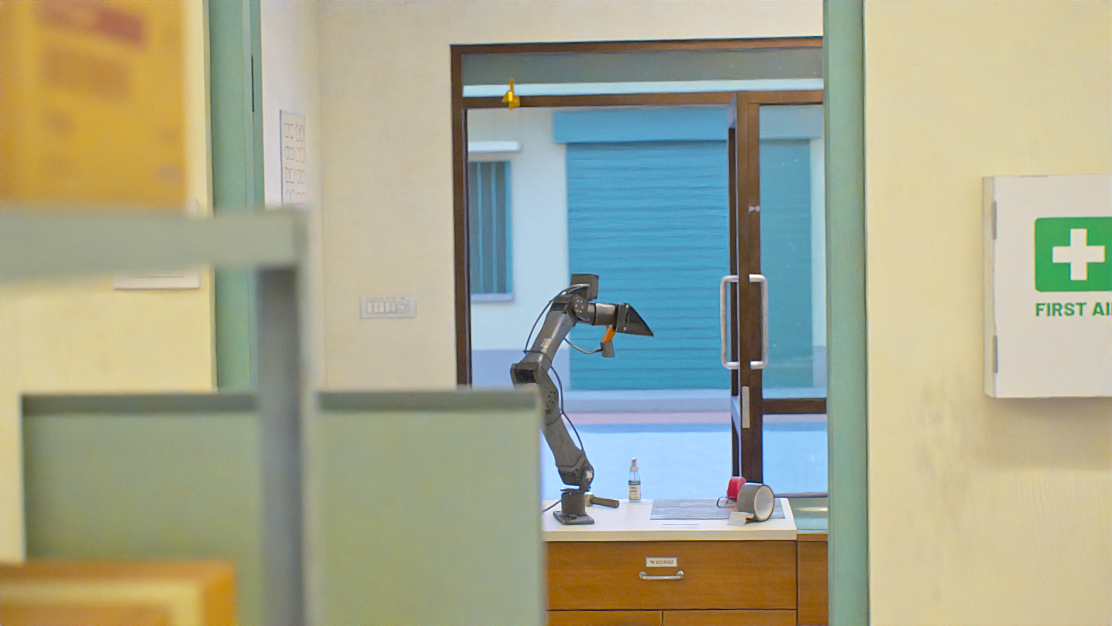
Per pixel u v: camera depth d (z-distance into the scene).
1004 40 3.370
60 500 1.697
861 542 3.464
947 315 3.397
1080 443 3.390
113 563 1.137
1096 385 3.261
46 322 3.509
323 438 1.678
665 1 7.916
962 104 3.380
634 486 5.380
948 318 3.397
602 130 18.046
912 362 3.405
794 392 17.782
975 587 3.414
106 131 0.927
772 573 4.905
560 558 4.940
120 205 0.946
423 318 8.040
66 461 1.695
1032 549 3.404
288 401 1.198
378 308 8.042
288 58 7.399
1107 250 3.250
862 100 3.431
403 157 8.017
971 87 3.377
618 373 18.323
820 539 4.878
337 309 8.063
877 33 3.385
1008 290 3.264
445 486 1.673
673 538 4.904
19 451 1.665
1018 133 3.375
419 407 1.667
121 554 1.695
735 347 8.006
